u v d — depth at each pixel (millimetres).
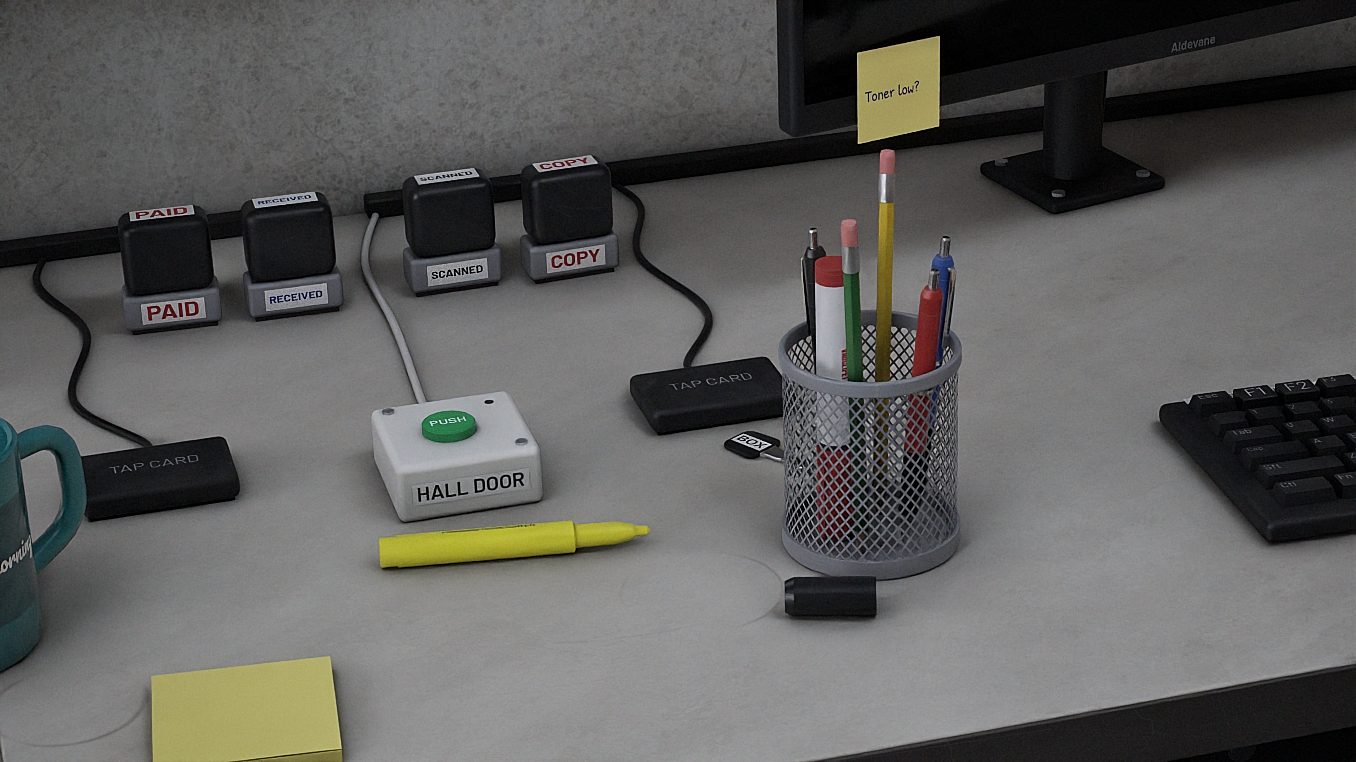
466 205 1622
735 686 1252
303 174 1743
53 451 1316
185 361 1573
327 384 1541
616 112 1781
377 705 1247
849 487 1313
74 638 1308
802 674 1259
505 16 1737
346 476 1443
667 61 1776
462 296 1640
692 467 1440
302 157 1738
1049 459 1435
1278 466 1378
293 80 1718
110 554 1378
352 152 1745
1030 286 1626
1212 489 1400
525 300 1632
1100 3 1586
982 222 1713
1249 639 1273
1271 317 1578
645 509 1401
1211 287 1617
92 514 1404
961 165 1797
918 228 1708
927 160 1807
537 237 1638
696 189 1776
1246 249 1663
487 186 1623
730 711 1233
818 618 1302
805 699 1240
